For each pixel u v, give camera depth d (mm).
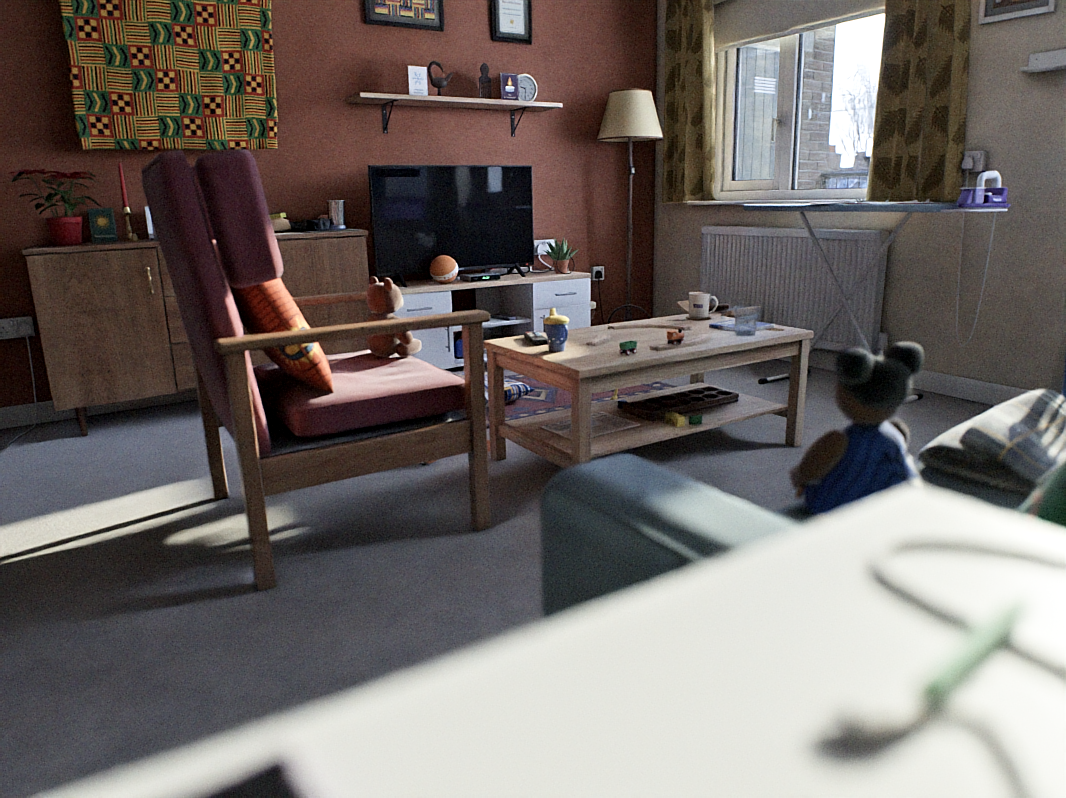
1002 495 1139
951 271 3220
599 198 4596
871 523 357
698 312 2846
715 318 2879
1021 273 2964
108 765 1185
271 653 1498
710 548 657
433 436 1917
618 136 4169
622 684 243
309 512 2202
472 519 2063
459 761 210
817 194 3914
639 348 2327
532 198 4079
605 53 4389
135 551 1963
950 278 3229
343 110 3648
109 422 3201
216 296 1589
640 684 242
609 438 2362
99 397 2946
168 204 1527
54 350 2823
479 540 1995
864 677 241
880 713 214
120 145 3090
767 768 203
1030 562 312
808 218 3830
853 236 3510
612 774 203
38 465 2660
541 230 4420
